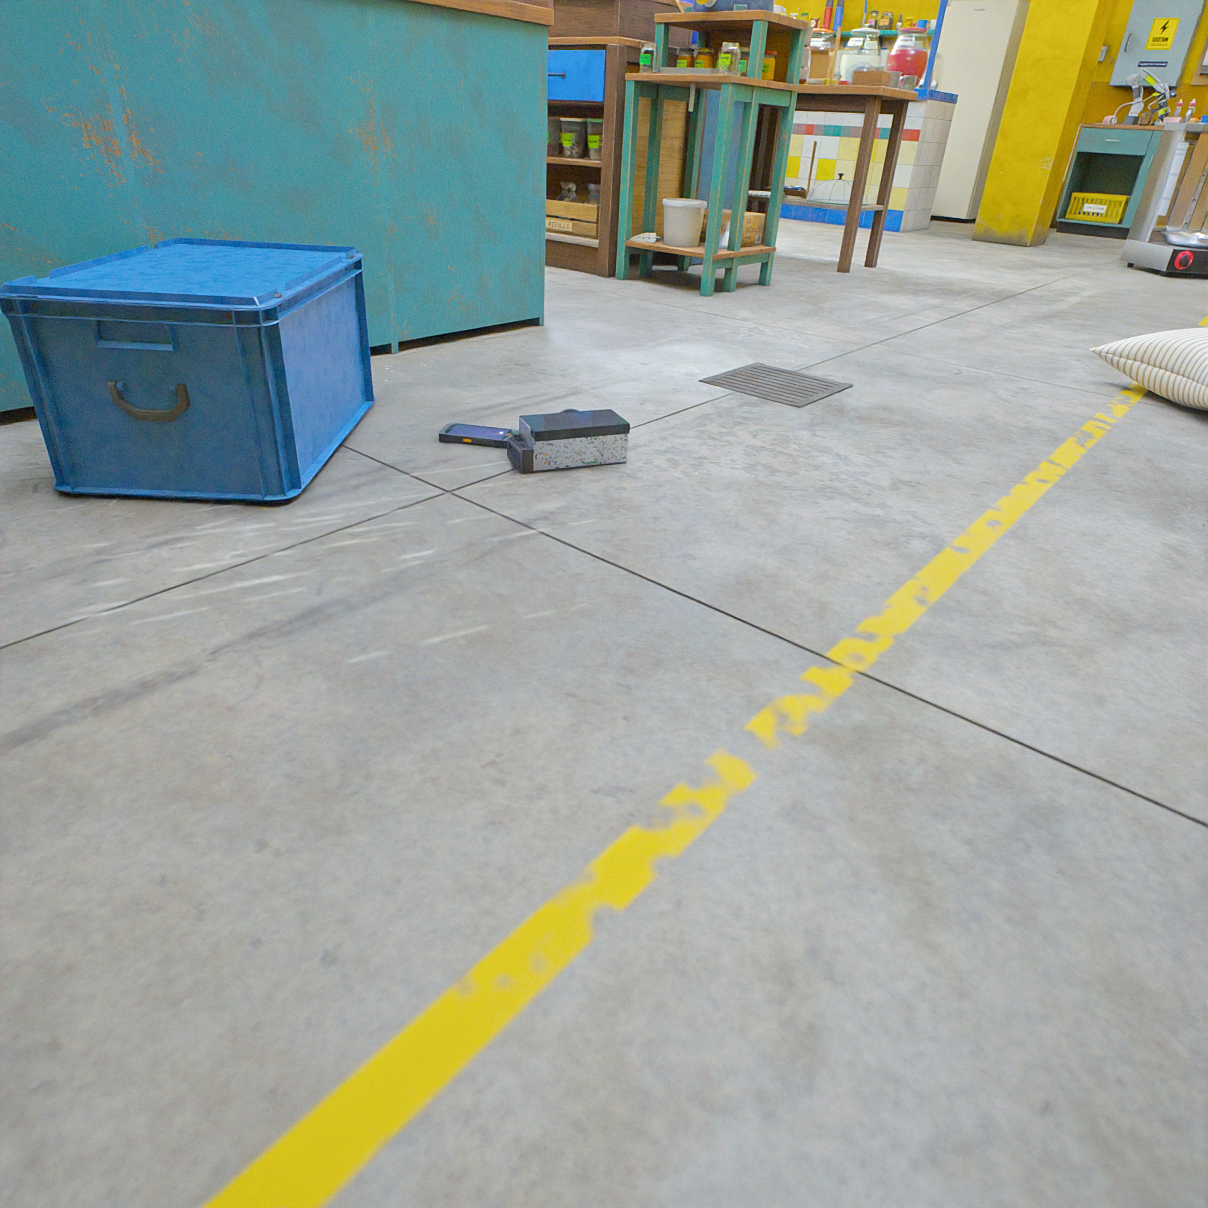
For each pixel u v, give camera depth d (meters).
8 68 1.419
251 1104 0.540
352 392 1.703
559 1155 0.523
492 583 1.159
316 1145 0.520
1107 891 0.732
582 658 1.008
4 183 1.470
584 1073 0.568
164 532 1.245
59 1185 0.495
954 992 0.637
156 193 1.660
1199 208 4.728
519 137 2.304
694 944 0.662
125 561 1.161
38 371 1.228
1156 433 1.960
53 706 0.879
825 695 0.967
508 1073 0.566
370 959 0.636
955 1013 0.621
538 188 2.422
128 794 0.774
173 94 1.622
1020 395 2.199
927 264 4.516
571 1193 0.504
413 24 1.950
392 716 0.893
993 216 5.678
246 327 1.200
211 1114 0.534
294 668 0.960
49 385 1.254
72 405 1.271
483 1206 0.496
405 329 2.237
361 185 1.992
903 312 3.189
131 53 1.546
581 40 3.217
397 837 0.744
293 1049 0.573
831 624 1.109
